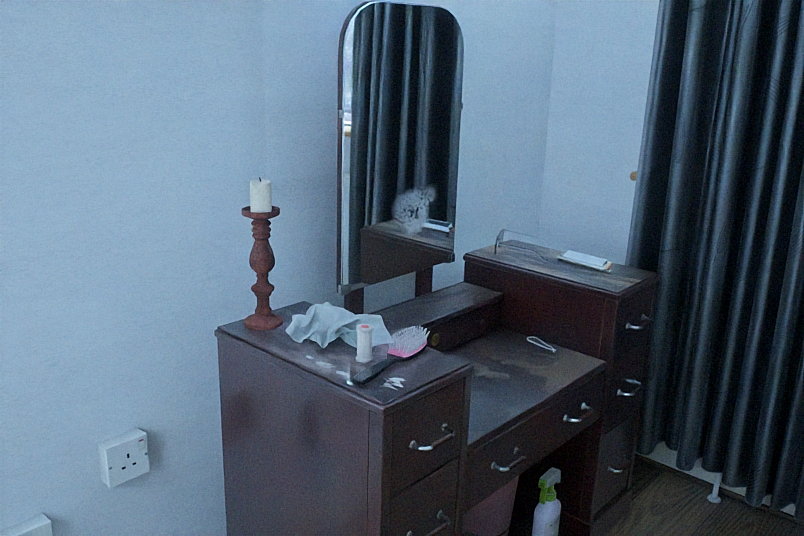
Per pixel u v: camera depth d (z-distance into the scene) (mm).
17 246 1223
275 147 1575
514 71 2157
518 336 1901
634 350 1864
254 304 1627
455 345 1819
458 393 1305
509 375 1675
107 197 1321
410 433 1224
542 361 1755
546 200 2412
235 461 1489
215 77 1430
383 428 1165
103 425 1415
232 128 1485
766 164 1830
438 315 1760
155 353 1466
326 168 1696
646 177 2030
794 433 1858
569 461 1899
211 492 1653
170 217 1425
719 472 2091
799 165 1795
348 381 1227
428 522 1326
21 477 1314
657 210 2073
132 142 1333
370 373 1234
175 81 1370
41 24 1174
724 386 2013
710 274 1928
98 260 1335
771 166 1835
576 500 1908
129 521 1506
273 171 1585
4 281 1219
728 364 1994
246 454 1455
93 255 1325
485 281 1968
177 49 1358
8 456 1288
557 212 2393
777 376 1833
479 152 2116
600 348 1772
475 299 1877
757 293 1881
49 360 1307
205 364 1563
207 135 1446
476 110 2063
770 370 1851
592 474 1858
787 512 2063
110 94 1284
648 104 2013
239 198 1535
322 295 1776
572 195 2344
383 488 1199
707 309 1954
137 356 1438
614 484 1966
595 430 1827
